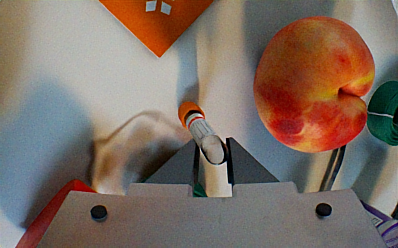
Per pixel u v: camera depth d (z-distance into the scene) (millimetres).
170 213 100
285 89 181
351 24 275
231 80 234
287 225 97
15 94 171
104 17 190
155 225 93
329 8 262
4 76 167
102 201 101
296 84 179
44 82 179
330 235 92
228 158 161
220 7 222
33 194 182
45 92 180
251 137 249
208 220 98
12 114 171
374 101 293
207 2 214
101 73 195
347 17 271
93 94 194
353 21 275
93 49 190
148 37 201
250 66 239
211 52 225
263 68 202
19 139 175
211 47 224
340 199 111
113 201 102
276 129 191
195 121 187
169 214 99
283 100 181
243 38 233
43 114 181
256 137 251
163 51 206
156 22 201
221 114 235
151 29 201
